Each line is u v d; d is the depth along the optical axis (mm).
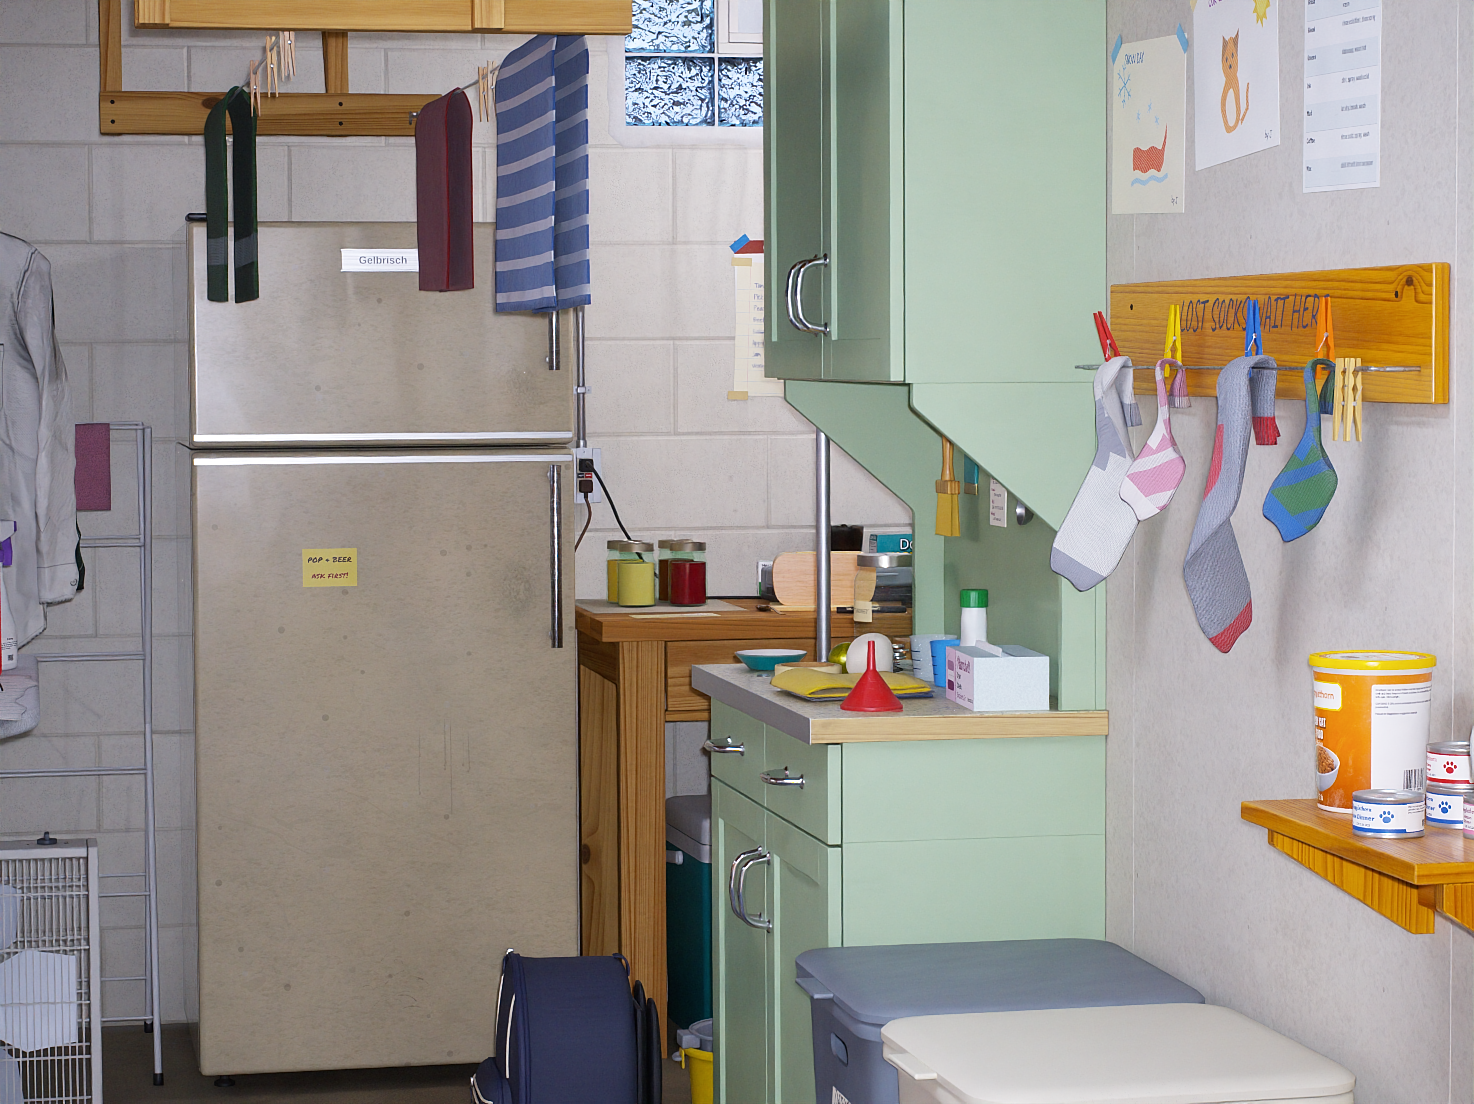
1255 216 3916
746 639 6633
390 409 6327
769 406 7225
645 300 7157
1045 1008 3945
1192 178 4125
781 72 5043
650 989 6650
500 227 4873
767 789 4784
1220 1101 3505
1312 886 3778
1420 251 3455
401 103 6215
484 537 6376
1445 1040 3428
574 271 4529
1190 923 4179
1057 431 4455
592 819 7098
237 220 5868
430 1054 6412
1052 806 4483
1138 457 4080
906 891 4449
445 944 6405
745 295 7198
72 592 5761
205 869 6306
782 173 5048
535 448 6396
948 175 4406
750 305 7201
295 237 6273
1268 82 3863
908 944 4339
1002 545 4904
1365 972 3631
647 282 7156
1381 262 3555
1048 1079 3527
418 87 7035
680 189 7159
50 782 6964
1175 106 4176
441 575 6364
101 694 6975
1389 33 3523
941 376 4419
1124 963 4195
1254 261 3922
